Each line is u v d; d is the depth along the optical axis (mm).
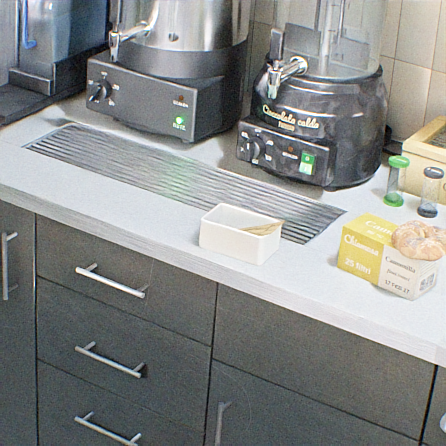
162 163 2036
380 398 1704
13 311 2059
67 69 2209
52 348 2041
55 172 1972
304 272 1739
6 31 2179
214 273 1754
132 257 1857
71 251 1924
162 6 1988
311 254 1788
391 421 1710
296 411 1799
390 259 1688
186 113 2036
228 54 2061
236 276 1734
